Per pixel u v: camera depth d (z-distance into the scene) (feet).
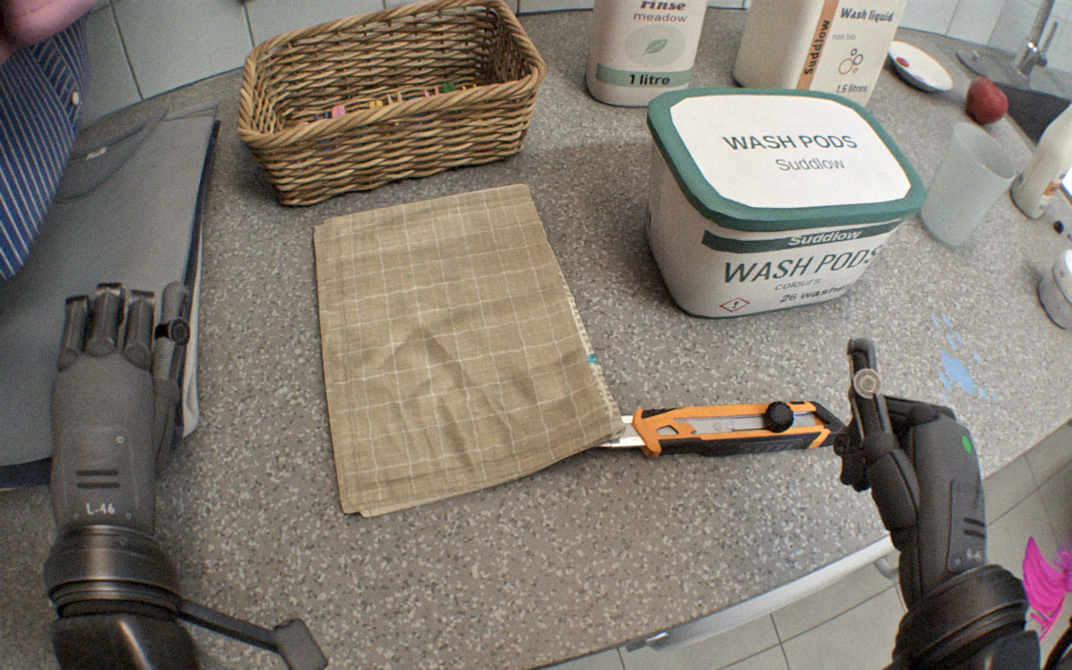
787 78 1.702
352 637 1.033
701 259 1.249
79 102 1.023
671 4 1.515
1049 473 4.403
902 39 2.411
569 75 1.916
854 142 1.252
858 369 0.841
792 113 1.284
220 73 1.928
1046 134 1.544
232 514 1.136
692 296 1.364
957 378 1.376
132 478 0.688
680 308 1.443
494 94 1.394
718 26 2.191
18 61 0.718
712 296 1.340
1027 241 1.703
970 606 0.556
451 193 1.604
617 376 1.342
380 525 1.151
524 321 1.374
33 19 0.414
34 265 1.246
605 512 1.186
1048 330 1.492
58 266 1.248
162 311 0.838
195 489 1.155
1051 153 1.529
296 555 1.106
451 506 1.179
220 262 1.465
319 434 1.241
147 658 0.543
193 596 1.037
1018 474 4.408
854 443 0.894
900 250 1.599
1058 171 1.542
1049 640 3.510
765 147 1.205
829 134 1.256
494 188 1.592
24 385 1.062
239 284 1.431
